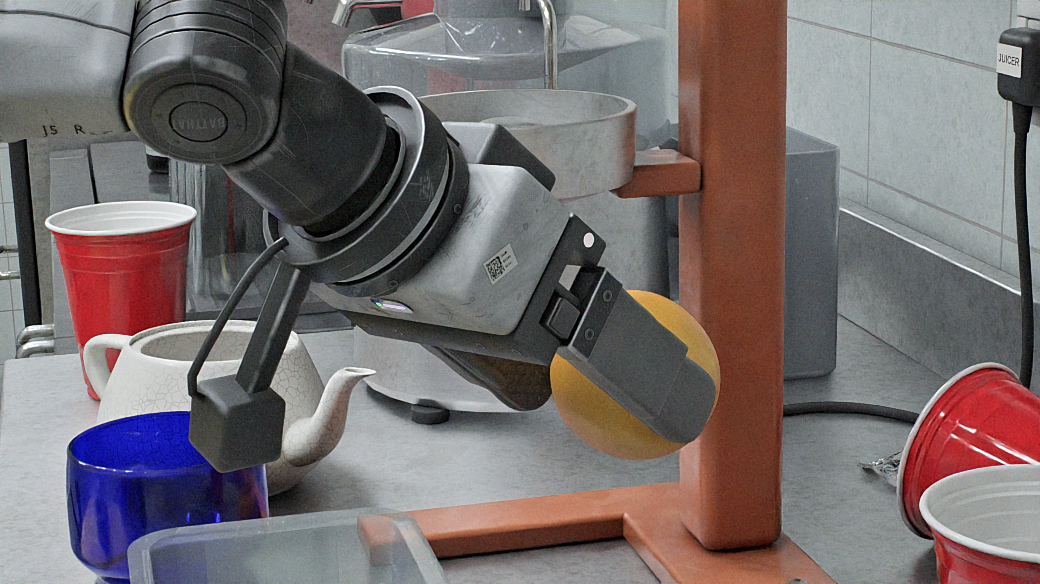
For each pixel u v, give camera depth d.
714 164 0.853
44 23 0.559
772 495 0.898
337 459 1.089
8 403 1.209
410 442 1.116
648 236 1.165
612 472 1.057
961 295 1.179
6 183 3.387
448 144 0.623
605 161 0.812
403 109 0.622
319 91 0.587
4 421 1.172
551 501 0.975
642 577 0.911
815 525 0.972
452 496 1.026
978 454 0.885
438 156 0.603
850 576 0.907
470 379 0.725
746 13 0.839
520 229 0.610
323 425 0.990
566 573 0.918
